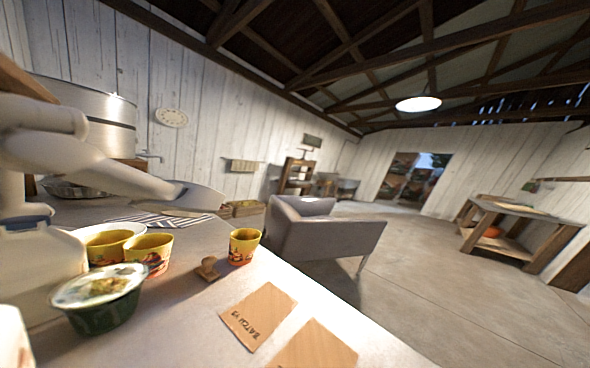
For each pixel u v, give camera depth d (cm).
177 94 146.2
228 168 209.2
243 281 37.2
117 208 70.1
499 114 223.4
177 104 149.0
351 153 433.5
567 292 132.5
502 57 200.7
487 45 178.6
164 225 58.9
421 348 75.0
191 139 168.0
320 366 23.0
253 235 46.9
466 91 176.7
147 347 22.9
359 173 443.5
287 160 235.3
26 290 21.6
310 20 139.3
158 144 151.1
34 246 21.8
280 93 211.8
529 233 195.9
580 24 171.6
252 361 22.7
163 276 35.9
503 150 280.5
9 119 17.0
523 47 190.1
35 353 20.9
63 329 23.8
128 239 34.6
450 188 326.0
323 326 28.8
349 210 318.2
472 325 90.6
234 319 28.2
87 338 23.1
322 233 94.5
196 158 178.2
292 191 322.8
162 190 27.0
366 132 426.9
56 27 97.0
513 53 197.1
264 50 165.0
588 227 133.4
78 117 20.7
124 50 117.1
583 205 148.7
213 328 26.4
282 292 35.3
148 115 140.2
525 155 266.1
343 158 413.7
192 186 31.1
